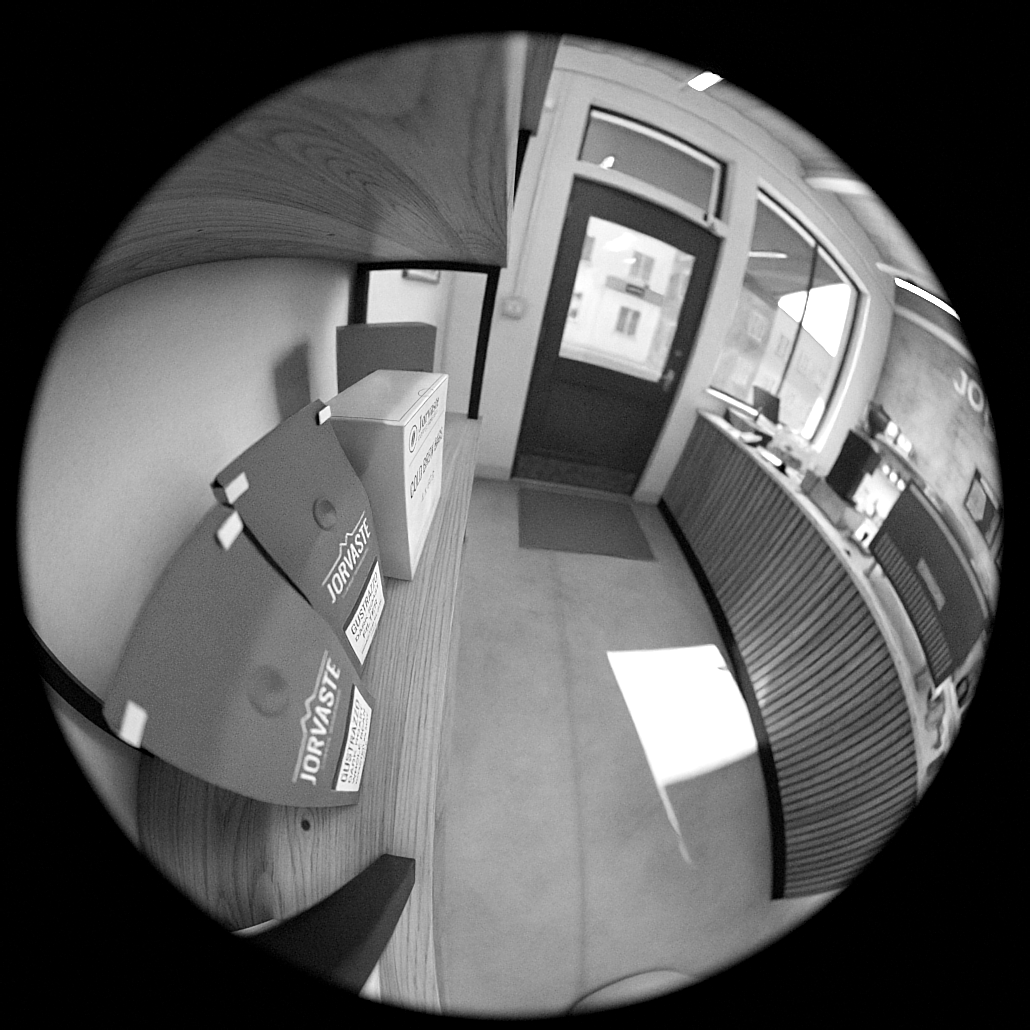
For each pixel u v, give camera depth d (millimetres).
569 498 2252
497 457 2152
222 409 244
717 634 1480
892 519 508
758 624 1201
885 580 685
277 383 346
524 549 1774
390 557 299
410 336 410
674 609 1592
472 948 256
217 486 97
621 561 1832
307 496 153
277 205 72
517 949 263
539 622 1416
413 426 233
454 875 529
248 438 311
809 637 846
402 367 438
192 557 66
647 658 1329
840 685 594
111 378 63
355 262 405
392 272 619
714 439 1704
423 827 146
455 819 707
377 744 191
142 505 141
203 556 71
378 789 162
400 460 227
